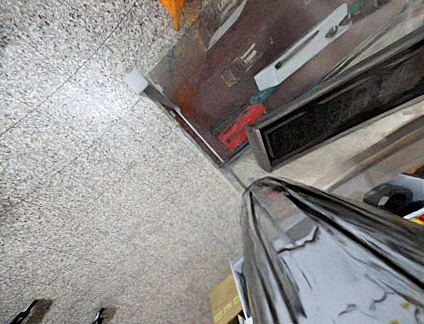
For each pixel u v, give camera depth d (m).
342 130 0.222
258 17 0.589
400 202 1.406
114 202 1.223
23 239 1.199
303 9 0.611
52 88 0.920
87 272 1.405
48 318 1.479
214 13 0.926
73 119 0.982
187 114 0.654
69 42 0.870
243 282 1.620
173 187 1.273
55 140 1.007
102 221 1.262
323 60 0.687
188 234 1.488
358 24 0.667
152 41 0.915
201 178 1.293
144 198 1.259
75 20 0.849
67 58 0.888
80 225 1.239
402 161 0.305
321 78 0.768
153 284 1.619
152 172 1.191
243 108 0.573
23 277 1.302
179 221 1.412
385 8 0.669
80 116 0.981
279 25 0.610
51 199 1.131
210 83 0.629
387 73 0.205
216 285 1.825
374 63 0.185
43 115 0.956
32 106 0.937
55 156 1.039
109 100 0.975
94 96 0.957
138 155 1.124
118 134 1.050
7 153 0.999
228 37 0.975
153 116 1.048
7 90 0.904
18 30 0.841
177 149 1.161
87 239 1.294
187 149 1.176
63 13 0.838
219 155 0.753
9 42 0.850
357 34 0.679
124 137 1.063
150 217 1.336
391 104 0.223
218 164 1.275
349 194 0.318
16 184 1.065
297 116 0.199
